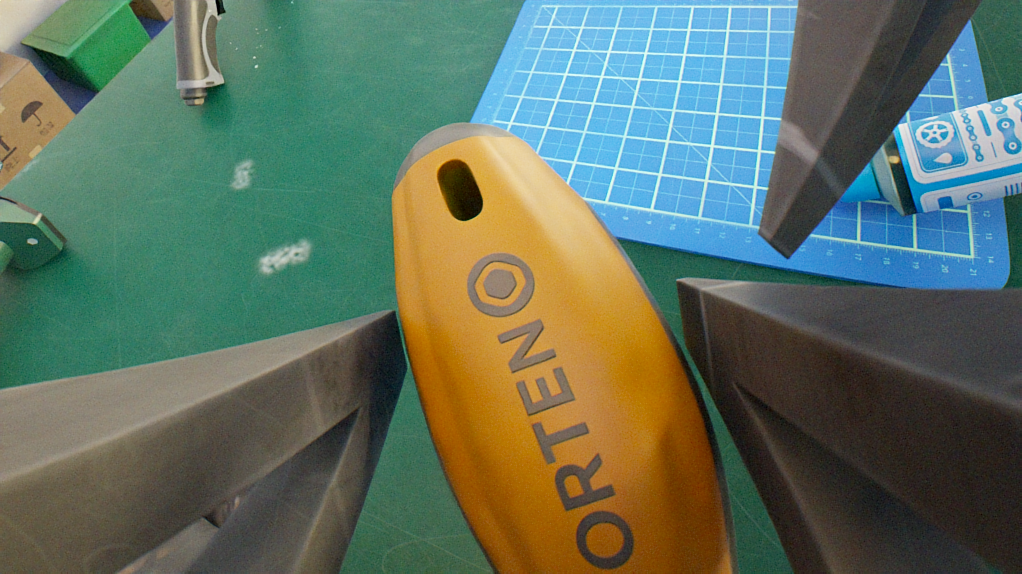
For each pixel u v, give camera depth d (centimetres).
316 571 5.5
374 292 36.5
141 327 42.8
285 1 71.2
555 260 6.9
